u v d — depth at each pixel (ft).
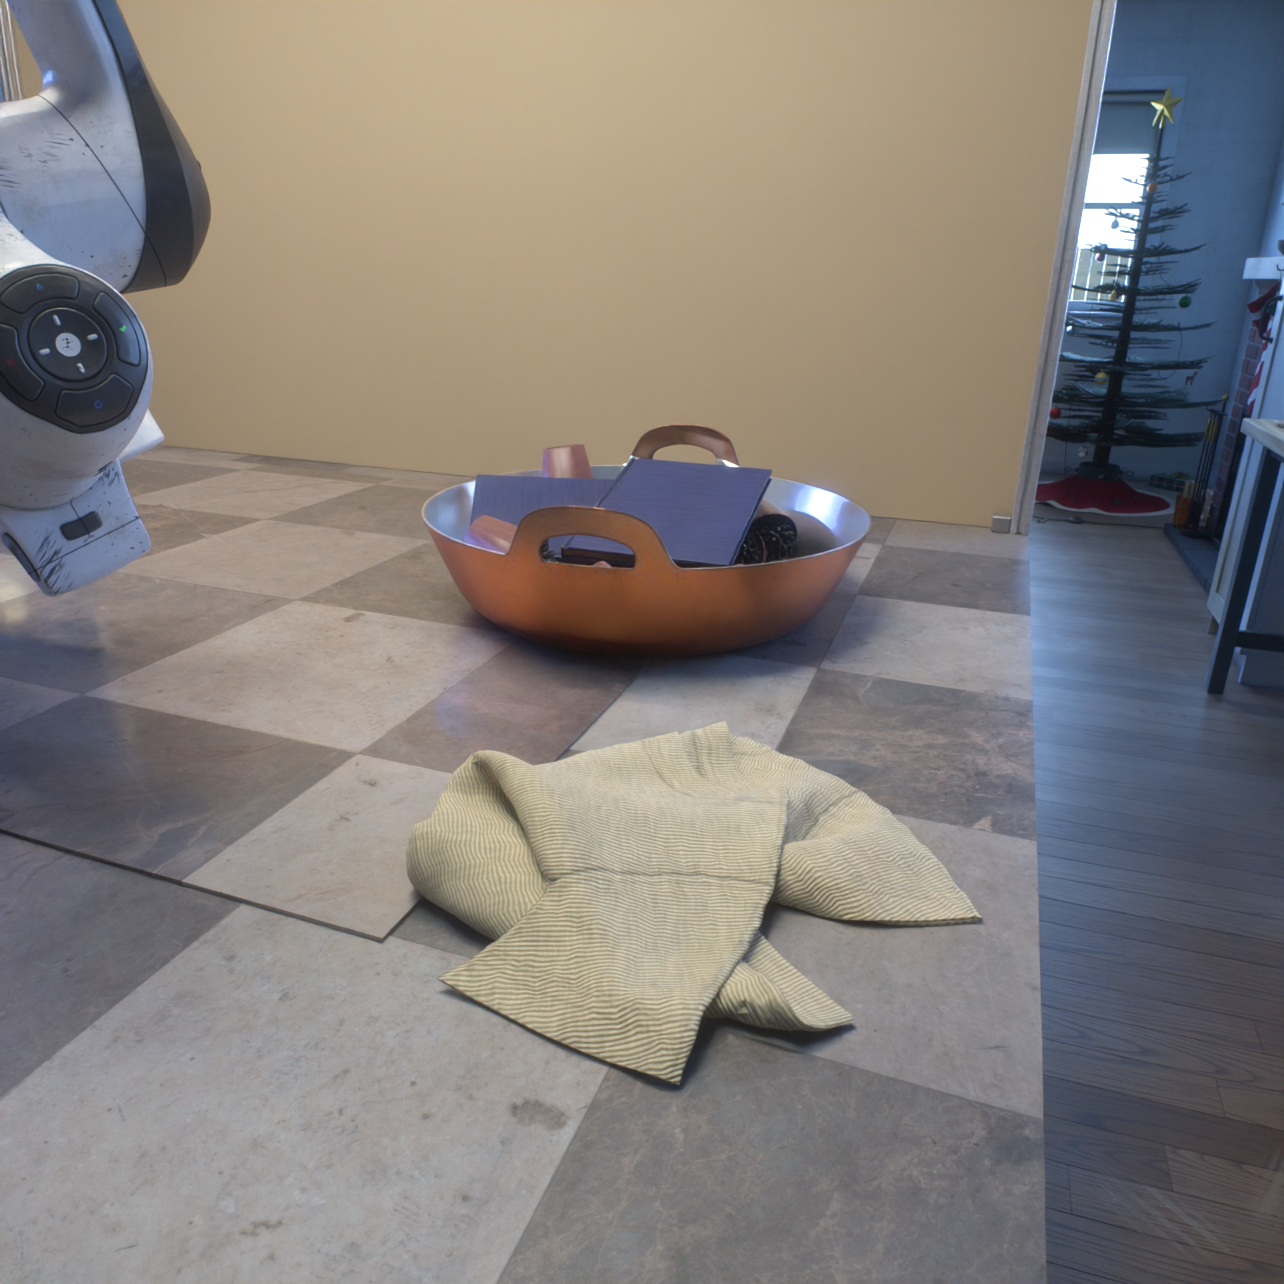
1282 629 9.581
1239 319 18.429
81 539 1.825
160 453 4.711
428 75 3.820
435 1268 0.900
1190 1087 4.894
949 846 1.587
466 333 4.115
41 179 1.490
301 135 4.093
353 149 4.031
